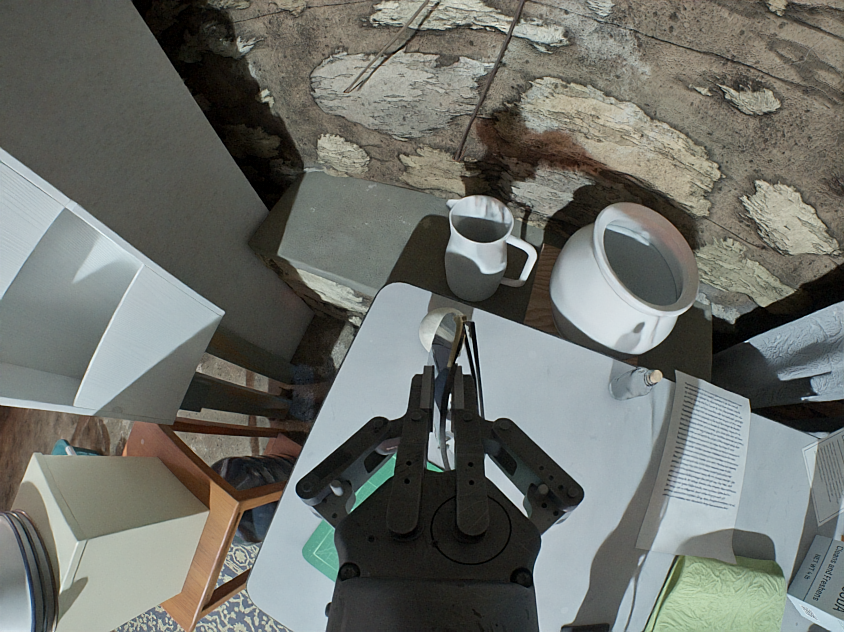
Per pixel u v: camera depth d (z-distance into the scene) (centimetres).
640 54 26.6
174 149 45.4
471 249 48.5
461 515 9.4
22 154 19.8
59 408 22.0
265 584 29.7
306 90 56.7
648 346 39.8
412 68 43.7
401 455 12.2
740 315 57.3
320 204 80.4
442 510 10.4
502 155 57.1
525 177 58.4
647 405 36.8
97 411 27.9
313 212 79.4
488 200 50.6
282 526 33.8
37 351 23.0
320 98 56.8
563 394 39.1
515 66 38.4
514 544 8.8
